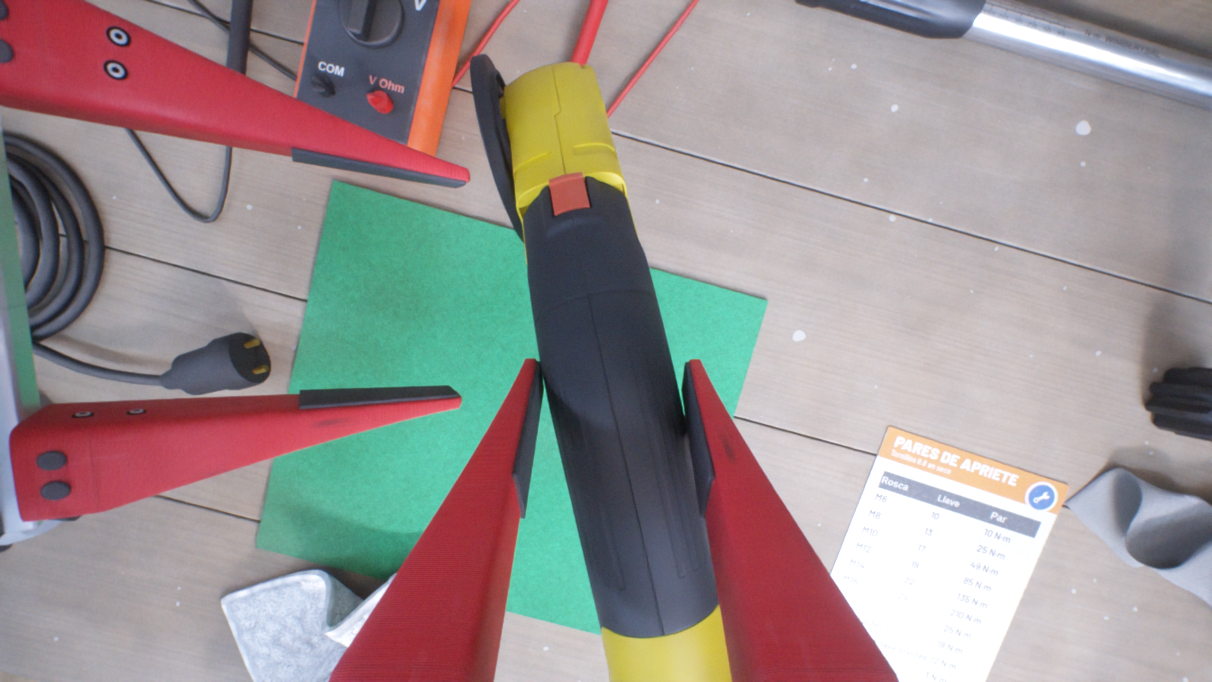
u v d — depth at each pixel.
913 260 0.351
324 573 0.355
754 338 0.353
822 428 0.363
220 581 0.373
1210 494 0.368
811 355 0.358
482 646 0.081
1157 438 0.364
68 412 0.113
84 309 0.350
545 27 0.335
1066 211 0.348
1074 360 0.358
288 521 0.365
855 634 0.078
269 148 0.120
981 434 0.363
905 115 0.342
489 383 0.356
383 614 0.080
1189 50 0.332
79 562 0.371
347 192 0.343
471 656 0.077
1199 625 0.378
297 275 0.351
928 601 0.375
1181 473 0.367
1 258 0.100
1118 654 0.380
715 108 0.341
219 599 0.374
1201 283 0.353
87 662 0.379
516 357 0.354
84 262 0.350
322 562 0.368
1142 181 0.346
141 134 0.341
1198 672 0.382
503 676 0.381
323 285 0.349
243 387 0.335
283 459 0.361
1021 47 0.319
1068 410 0.362
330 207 0.344
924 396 0.361
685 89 0.340
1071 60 0.320
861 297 0.354
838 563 0.372
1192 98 0.325
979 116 0.342
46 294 0.346
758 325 0.352
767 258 0.351
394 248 0.346
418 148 0.312
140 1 0.333
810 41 0.337
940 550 0.371
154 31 0.335
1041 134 0.343
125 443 0.111
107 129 0.341
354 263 0.347
